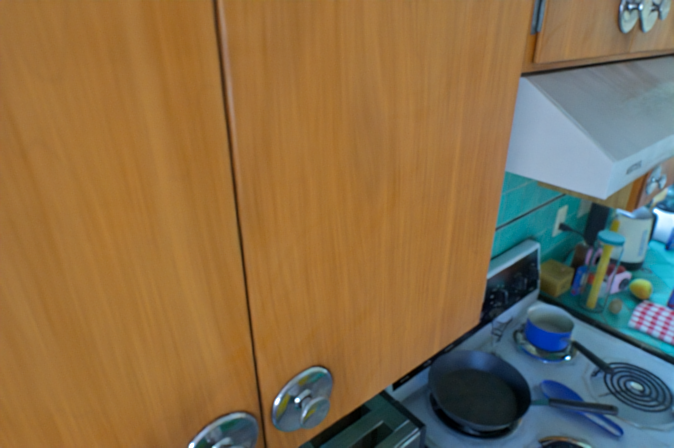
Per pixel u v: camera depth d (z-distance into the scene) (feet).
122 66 0.924
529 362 4.149
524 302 4.823
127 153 0.992
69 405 1.104
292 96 1.220
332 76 1.283
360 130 1.427
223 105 1.103
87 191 0.964
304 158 1.321
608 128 1.960
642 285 4.926
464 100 1.726
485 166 1.994
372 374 1.983
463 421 3.326
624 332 4.501
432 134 1.670
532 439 3.381
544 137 1.971
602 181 1.824
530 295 4.876
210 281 1.255
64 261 0.982
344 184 1.464
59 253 0.969
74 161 0.927
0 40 0.777
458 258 2.121
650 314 4.715
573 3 2.015
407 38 1.420
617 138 1.930
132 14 0.901
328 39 1.230
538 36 1.951
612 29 2.377
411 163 1.649
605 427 3.427
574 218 5.758
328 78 1.276
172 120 1.032
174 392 1.306
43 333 1.004
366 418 2.866
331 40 1.238
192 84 1.033
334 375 1.798
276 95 1.187
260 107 1.168
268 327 1.465
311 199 1.394
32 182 0.889
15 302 0.943
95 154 0.949
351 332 1.771
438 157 1.744
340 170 1.431
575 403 3.324
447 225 1.956
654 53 3.029
